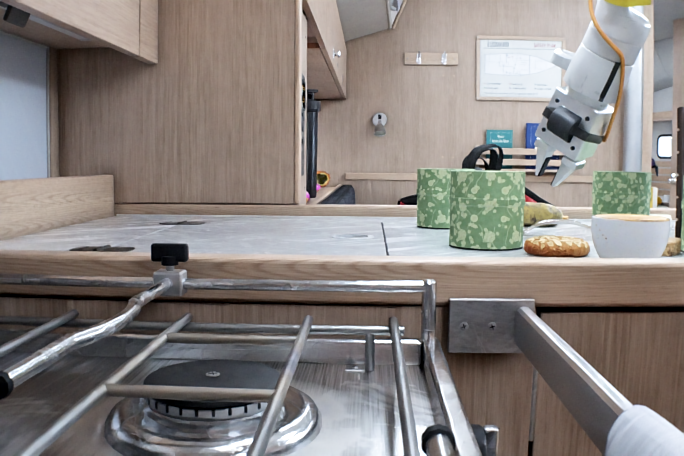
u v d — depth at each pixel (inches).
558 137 34.00
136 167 43.11
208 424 12.36
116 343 18.15
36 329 15.52
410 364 17.83
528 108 127.66
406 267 18.83
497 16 126.24
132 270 19.23
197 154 42.83
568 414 19.14
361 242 29.50
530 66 126.69
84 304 19.52
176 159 42.93
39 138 40.83
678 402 18.95
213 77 42.31
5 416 13.58
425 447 7.57
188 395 11.61
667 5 142.09
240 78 42.24
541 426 19.21
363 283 17.78
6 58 36.42
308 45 70.98
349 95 129.10
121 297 19.36
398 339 15.11
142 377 16.54
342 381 16.47
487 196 26.62
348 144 130.02
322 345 17.87
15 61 37.45
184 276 18.11
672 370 18.86
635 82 121.78
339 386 16.10
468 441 11.20
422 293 17.78
